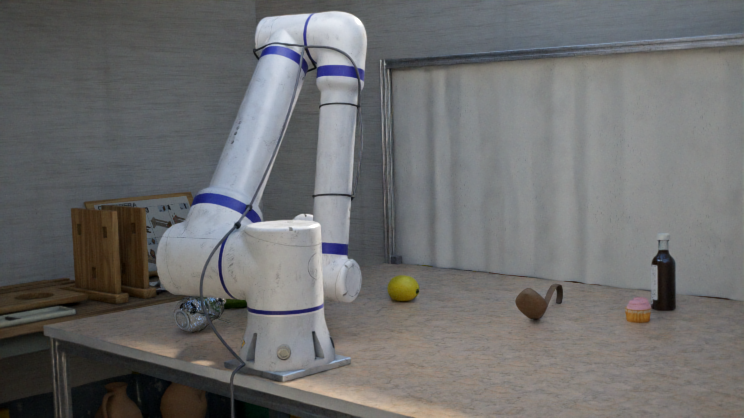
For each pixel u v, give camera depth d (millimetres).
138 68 4161
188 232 2214
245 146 2323
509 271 3265
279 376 2060
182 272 2193
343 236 2407
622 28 3331
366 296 2966
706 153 2776
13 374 3842
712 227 2788
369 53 4113
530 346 2296
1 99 3760
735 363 2097
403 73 3500
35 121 3857
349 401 1910
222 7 4443
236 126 2365
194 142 4371
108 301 3492
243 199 2251
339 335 2465
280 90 2405
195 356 2296
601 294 2889
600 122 2997
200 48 4369
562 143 3086
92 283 3573
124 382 3818
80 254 3607
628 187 2942
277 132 2377
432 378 2051
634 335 2374
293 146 4477
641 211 2927
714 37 2690
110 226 3469
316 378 2077
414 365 2158
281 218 4575
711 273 2803
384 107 3523
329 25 2426
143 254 3566
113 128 4092
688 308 2661
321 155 2420
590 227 3043
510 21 3630
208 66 4401
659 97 2860
